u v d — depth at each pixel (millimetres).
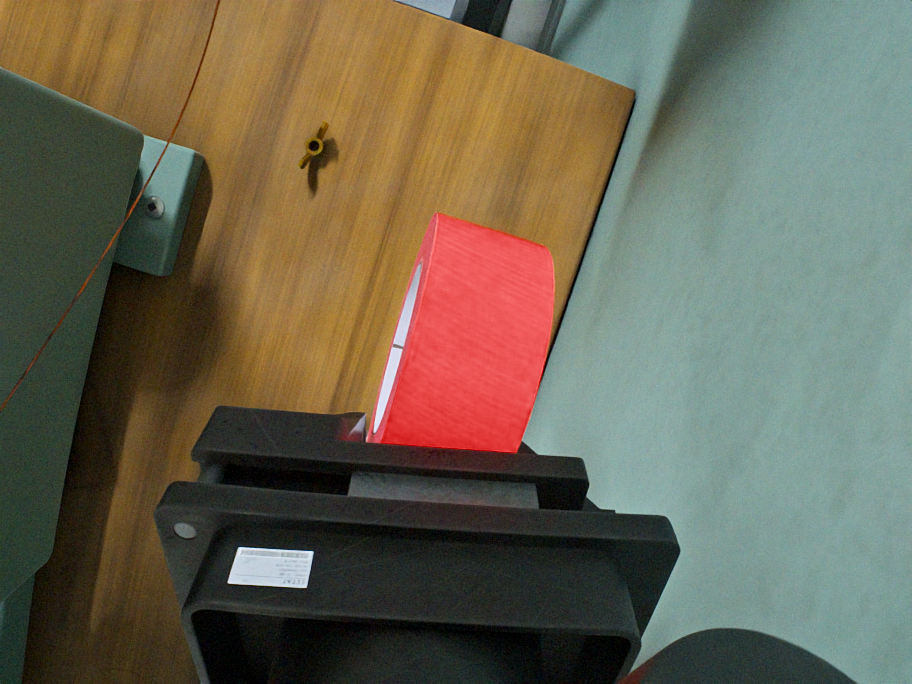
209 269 379
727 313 204
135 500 398
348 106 371
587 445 294
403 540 117
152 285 378
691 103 292
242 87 364
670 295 254
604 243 366
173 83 360
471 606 105
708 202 243
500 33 1172
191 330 384
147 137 346
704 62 289
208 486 118
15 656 371
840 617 118
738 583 155
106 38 352
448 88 373
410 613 102
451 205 384
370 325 392
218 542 112
